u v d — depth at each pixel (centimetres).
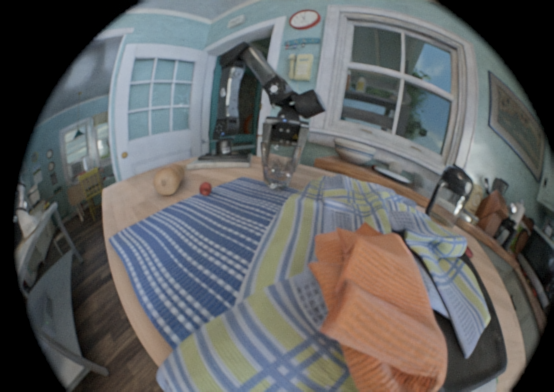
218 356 5.8
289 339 7.1
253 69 27.7
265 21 41.1
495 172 30.3
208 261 14.1
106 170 179.5
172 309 9.1
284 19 37.5
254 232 18.9
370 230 16.8
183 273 12.3
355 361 5.1
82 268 64.3
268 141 30.1
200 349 6.0
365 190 28.6
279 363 6.3
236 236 17.7
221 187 29.4
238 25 46.7
